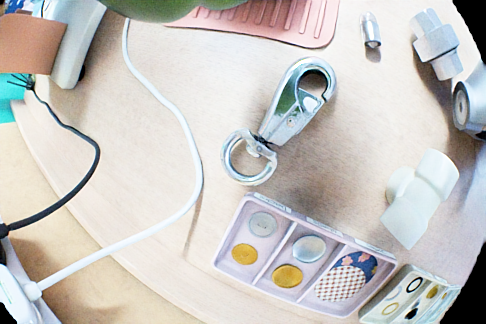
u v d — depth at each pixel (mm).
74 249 146
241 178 146
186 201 181
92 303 107
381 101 118
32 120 284
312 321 151
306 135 141
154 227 150
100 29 198
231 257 170
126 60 180
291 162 147
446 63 65
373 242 130
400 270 117
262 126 137
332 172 138
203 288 165
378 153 124
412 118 109
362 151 128
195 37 158
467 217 83
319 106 123
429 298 96
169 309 140
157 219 197
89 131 219
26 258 95
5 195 128
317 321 152
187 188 179
